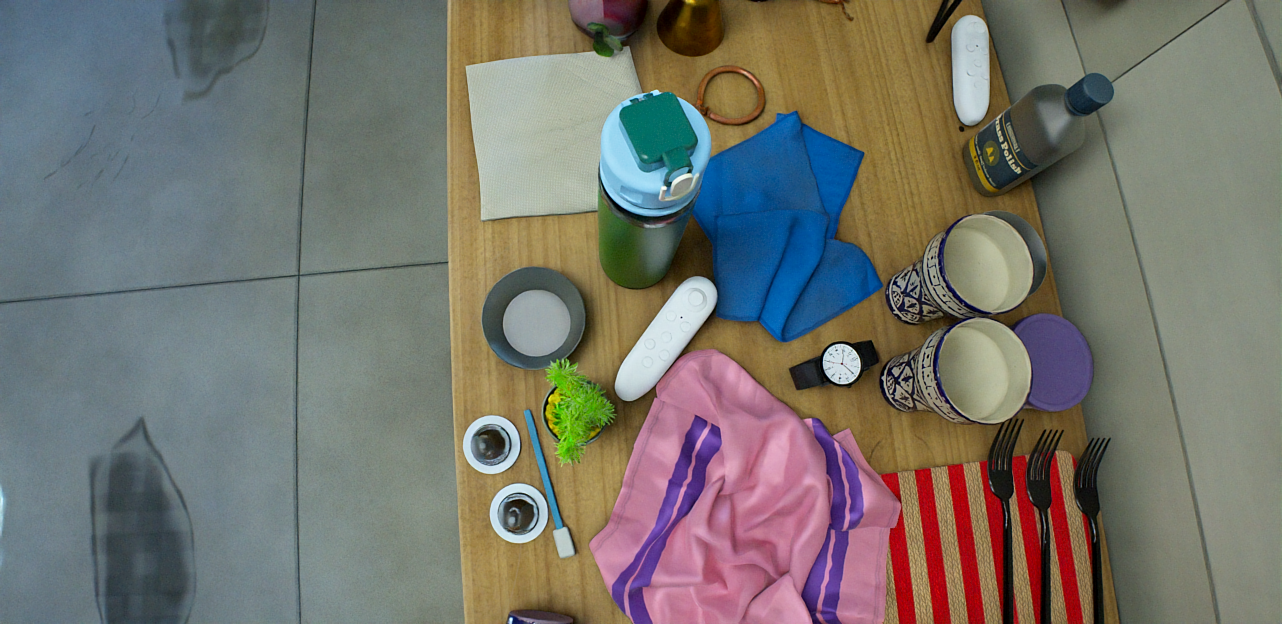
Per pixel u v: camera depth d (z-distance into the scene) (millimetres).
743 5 592
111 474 1325
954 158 565
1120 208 480
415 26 1588
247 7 1589
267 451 1352
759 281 514
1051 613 477
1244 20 361
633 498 487
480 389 507
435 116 1533
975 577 482
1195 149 407
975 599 478
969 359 454
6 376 1364
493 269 529
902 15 597
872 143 565
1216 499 408
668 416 498
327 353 1402
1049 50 540
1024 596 479
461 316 519
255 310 1418
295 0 1598
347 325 1417
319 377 1390
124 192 1470
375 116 1530
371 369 1398
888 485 496
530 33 578
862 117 570
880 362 522
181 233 1452
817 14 593
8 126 1501
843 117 569
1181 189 421
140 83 1535
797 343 523
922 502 494
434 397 1390
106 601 1269
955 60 575
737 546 468
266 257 1445
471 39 575
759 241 517
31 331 1389
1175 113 420
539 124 553
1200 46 394
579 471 496
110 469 1329
